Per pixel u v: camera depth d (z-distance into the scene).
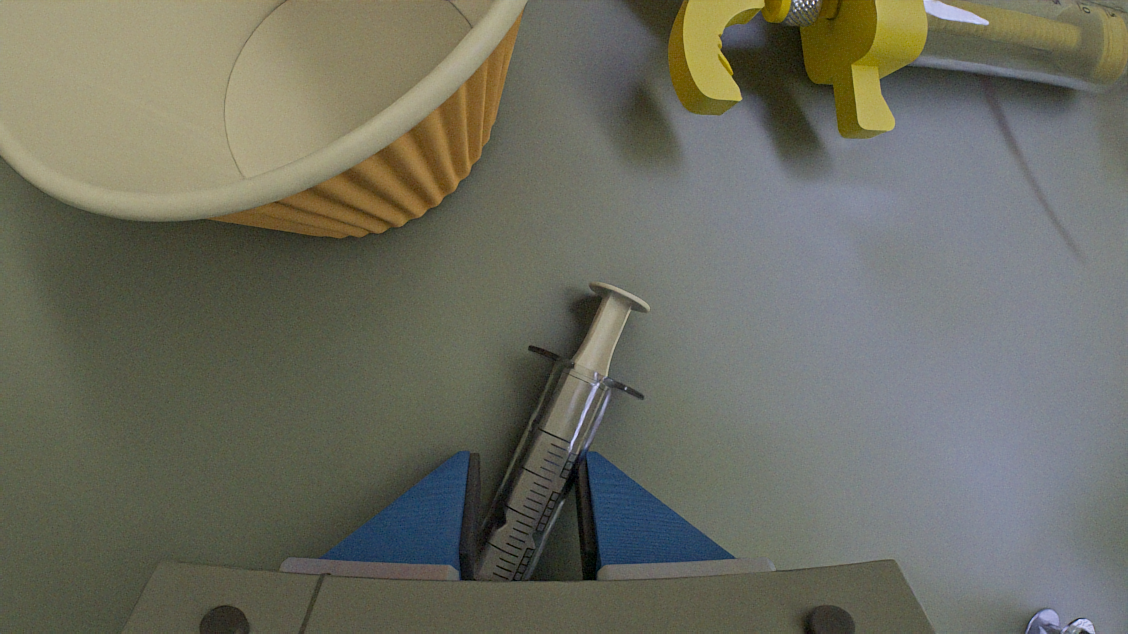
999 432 0.153
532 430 0.135
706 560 0.108
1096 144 0.160
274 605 0.075
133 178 0.089
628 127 0.153
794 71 0.156
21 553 0.140
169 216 0.067
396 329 0.148
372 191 0.101
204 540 0.143
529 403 0.149
